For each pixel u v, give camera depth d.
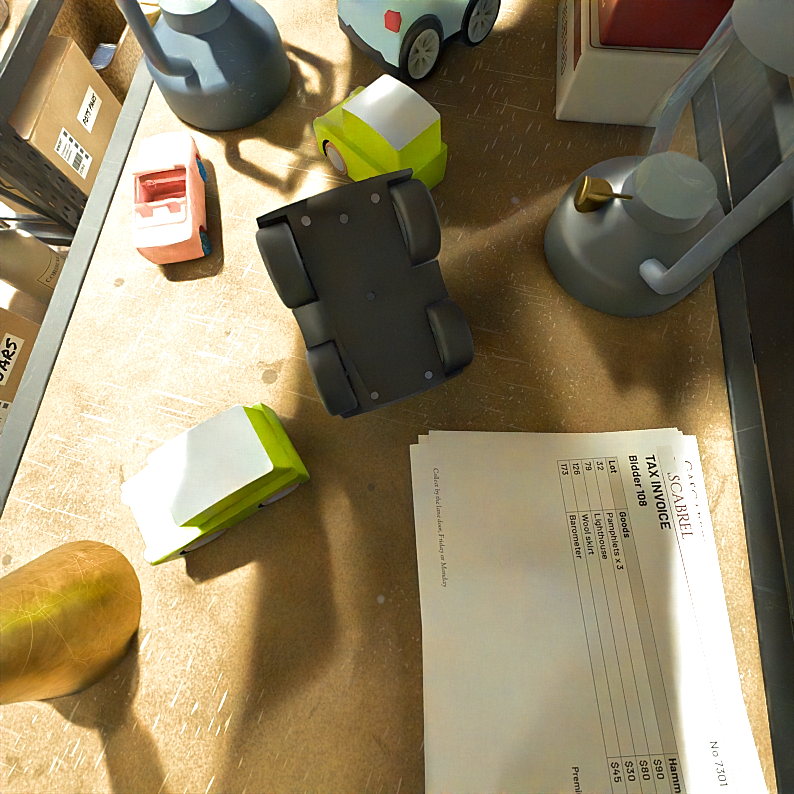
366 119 0.285
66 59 1.314
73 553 0.260
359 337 0.245
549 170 0.356
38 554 0.277
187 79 0.335
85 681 0.245
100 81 1.452
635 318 0.316
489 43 0.399
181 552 0.261
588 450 0.279
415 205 0.222
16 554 0.278
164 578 0.272
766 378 0.348
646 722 0.236
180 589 0.269
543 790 0.228
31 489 0.290
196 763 0.243
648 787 0.228
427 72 0.381
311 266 0.230
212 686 0.254
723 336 0.309
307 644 0.259
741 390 0.297
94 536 0.280
